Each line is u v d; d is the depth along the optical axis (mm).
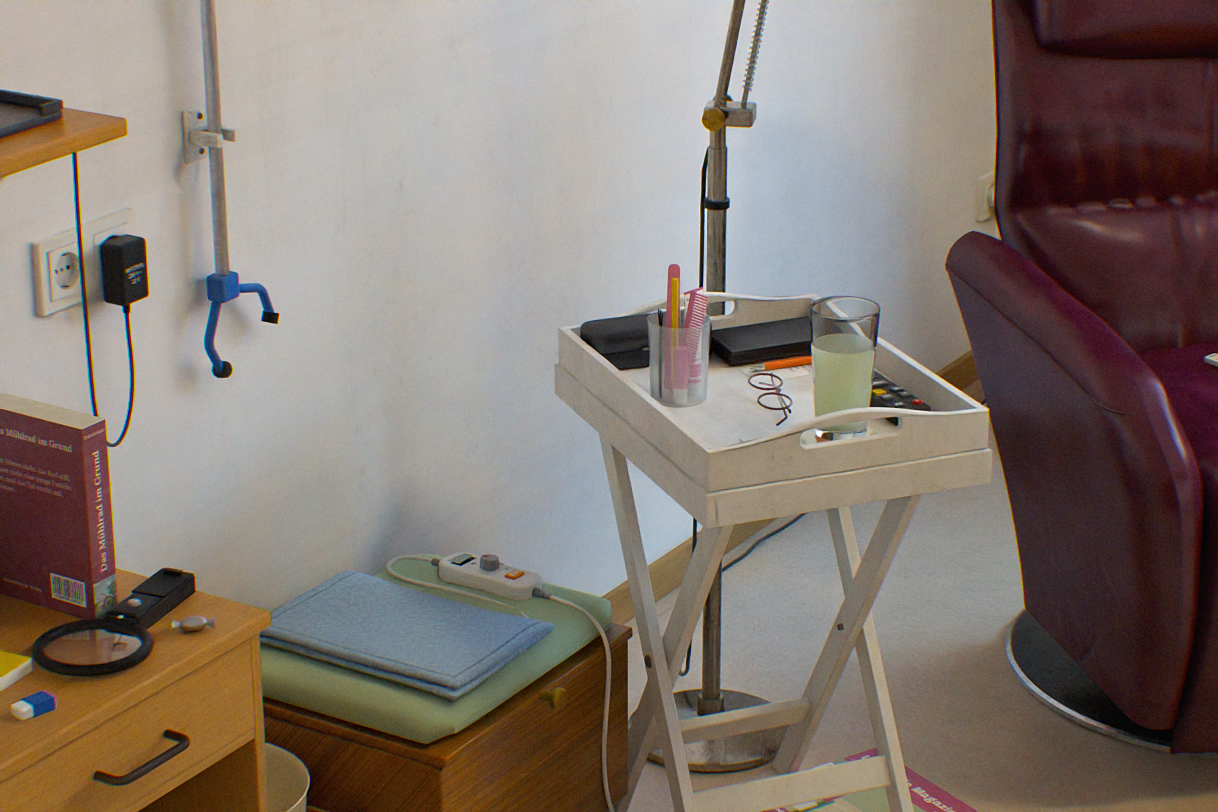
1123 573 3518
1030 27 3809
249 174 3210
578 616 3367
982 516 4526
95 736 2621
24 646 2732
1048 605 3817
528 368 3807
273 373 3319
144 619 2759
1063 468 3628
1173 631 3475
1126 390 3435
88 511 2741
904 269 4791
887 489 3145
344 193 3374
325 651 3230
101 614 2787
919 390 3297
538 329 3811
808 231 4453
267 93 3211
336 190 3359
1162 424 3422
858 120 4533
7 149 2622
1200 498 3437
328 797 3229
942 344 4988
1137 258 3871
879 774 3432
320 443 3427
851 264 4609
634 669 4006
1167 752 3765
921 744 3789
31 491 2775
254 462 3319
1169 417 3433
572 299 3872
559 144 3769
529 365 3808
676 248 4097
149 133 3048
